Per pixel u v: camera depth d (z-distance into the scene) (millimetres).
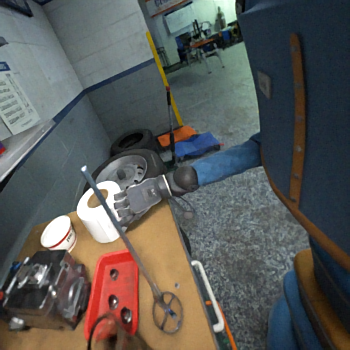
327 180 237
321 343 490
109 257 485
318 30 182
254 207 1312
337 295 392
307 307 516
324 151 230
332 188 233
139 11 2219
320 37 183
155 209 591
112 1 2187
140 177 1058
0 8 1268
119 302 405
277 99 299
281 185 332
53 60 1838
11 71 1082
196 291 371
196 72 5392
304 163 268
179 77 5715
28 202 818
